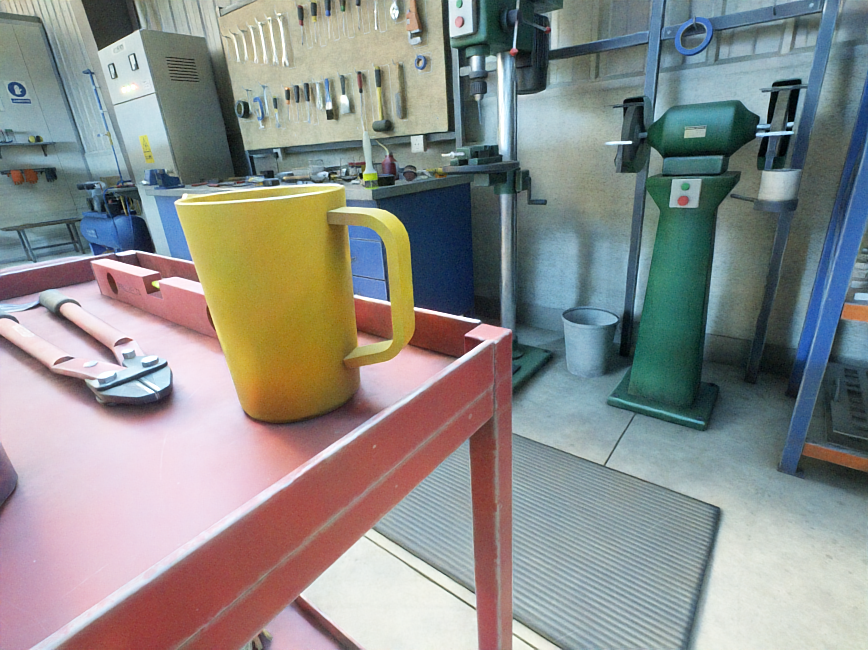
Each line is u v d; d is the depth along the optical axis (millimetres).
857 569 1049
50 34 5427
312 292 296
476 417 346
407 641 964
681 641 920
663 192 1448
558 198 2220
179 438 317
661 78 1791
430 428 294
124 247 4598
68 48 5241
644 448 1500
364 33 2392
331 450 228
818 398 1496
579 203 2165
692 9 1684
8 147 5407
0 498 260
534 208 2315
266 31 2846
